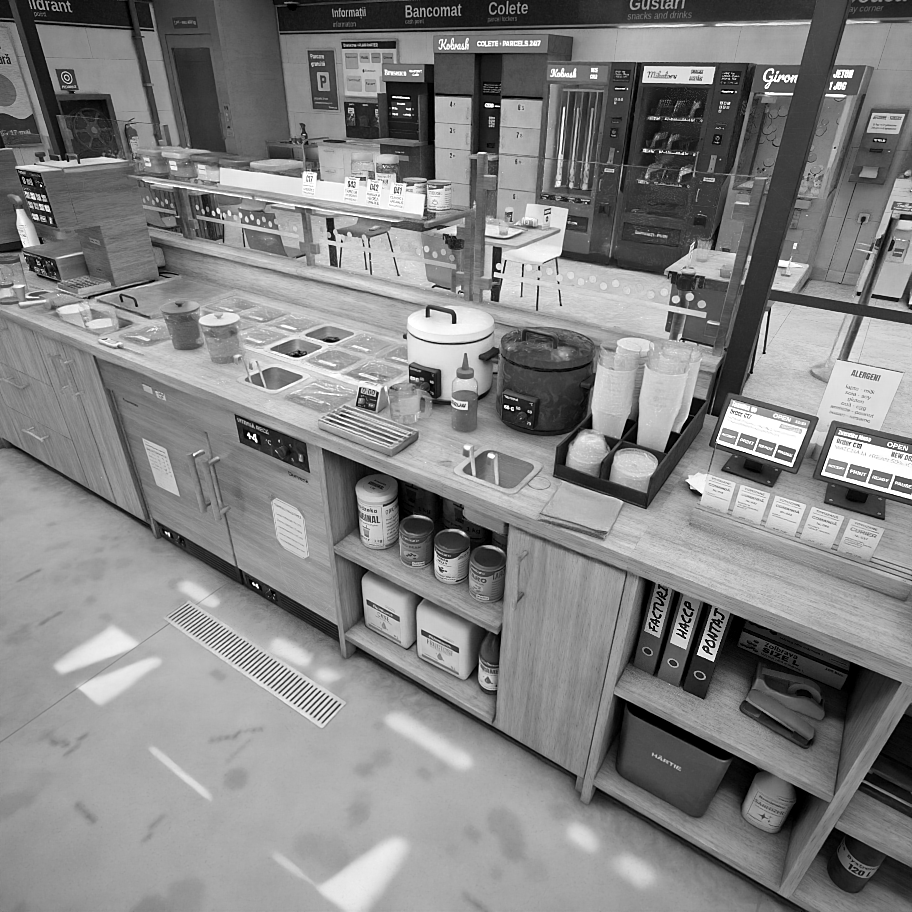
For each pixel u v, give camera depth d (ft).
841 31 4.249
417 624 6.226
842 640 3.493
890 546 4.203
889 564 3.849
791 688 4.591
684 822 5.108
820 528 3.956
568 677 5.008
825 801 4.250
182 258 9.293
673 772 4.996
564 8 21.170
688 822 5.108
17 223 10.090
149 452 7.628
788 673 4.887
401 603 6.232
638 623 4.799
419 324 5.663
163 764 5.890
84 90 25.946
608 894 5.014
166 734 6.155
